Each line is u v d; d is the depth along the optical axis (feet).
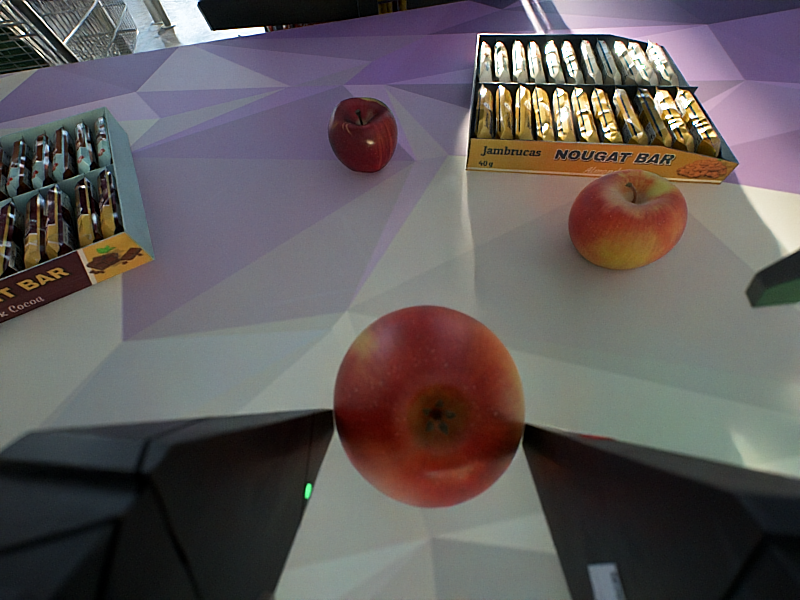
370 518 0.649
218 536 0.199
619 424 0.718
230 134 1.455
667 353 0.799
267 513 0.261
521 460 0.690
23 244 1.046
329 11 2.443
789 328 0.817
